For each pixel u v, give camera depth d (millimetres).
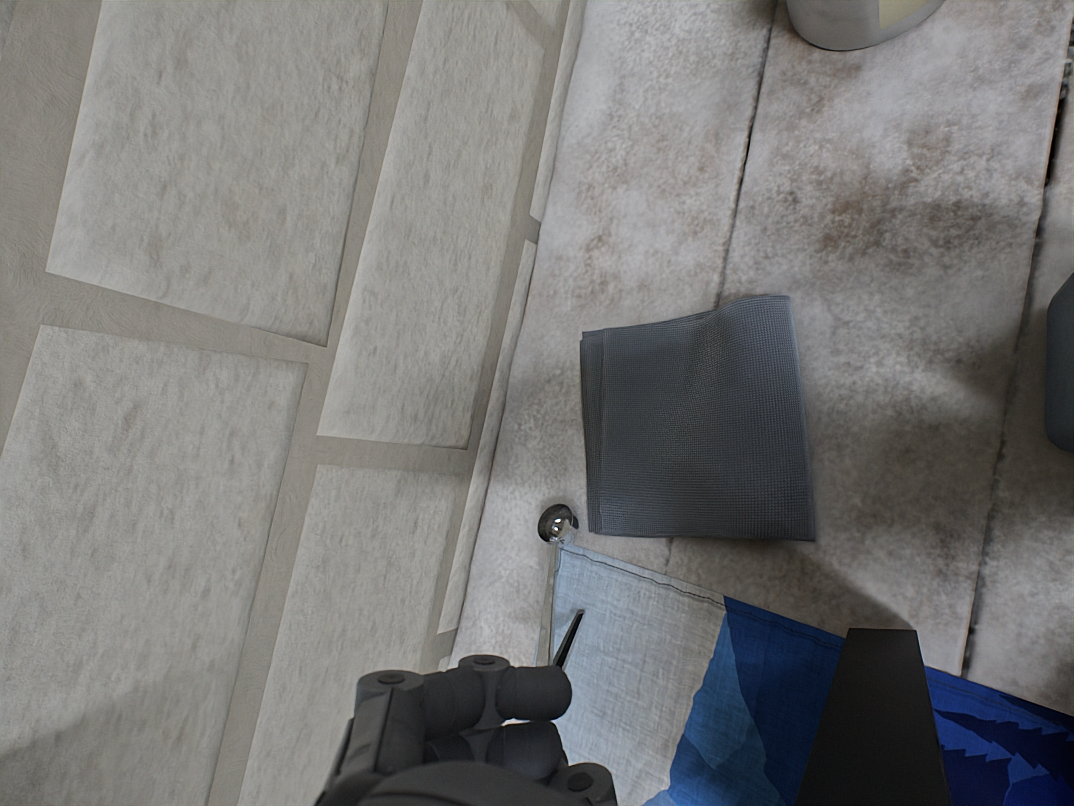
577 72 456
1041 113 289
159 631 267
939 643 280
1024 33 298
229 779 313
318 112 294
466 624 439
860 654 247
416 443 394
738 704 324
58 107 212
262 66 267
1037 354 275
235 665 302
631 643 364
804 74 358
